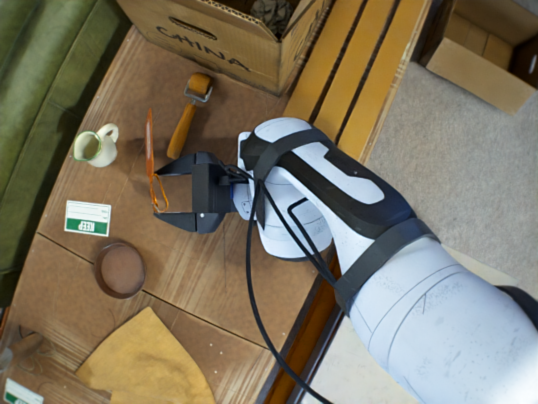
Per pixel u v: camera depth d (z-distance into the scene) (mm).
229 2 802
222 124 804
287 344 1515
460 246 1532
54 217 795
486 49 1554
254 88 807
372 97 790
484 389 227
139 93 806
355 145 786
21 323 785
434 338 265
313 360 1226
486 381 228
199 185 554
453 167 1546
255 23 395
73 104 882
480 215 1538
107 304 788
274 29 757
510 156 1549
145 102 805
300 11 440
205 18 552
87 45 824
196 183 557
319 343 1258
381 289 314
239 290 790
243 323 787
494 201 1540
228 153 801
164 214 680
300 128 469
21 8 719
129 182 798
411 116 1554
